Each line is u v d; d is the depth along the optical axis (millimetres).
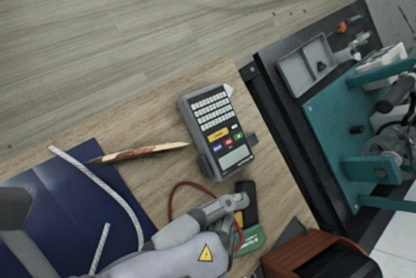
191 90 522
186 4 1544
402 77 530
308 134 690
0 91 1056
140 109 465
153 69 1400
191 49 1533
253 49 1784
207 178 522
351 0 2489
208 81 544
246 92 594
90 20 1259
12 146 1059
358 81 744
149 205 457
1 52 1069
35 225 370
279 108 672
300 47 683
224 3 1692
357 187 761
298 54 693
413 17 1101
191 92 521
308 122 688
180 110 487
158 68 1415
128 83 1324
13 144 1061
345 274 471
